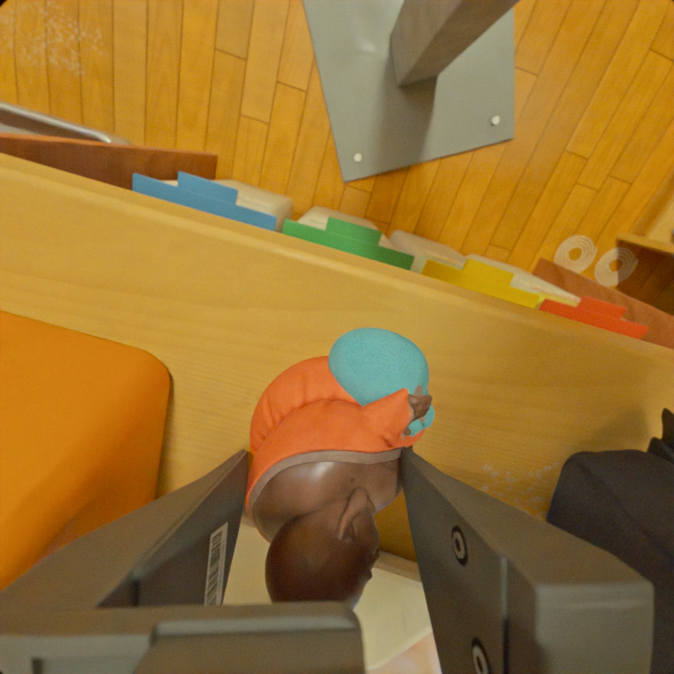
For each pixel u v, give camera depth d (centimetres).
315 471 11.0
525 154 87.3
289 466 11.2
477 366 15.8
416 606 23.5
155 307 14.3
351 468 11.2
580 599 5.4
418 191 91.4
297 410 12.9
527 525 7.3
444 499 8.8
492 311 14.6
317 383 13.5
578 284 82.9
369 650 25.6
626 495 14.2
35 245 13.0
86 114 82.6
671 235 87.3
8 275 13.6
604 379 16.2
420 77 75.2
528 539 6.8
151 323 14.6
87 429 10.6
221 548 9.8
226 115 82.9
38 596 5.2
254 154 86.9
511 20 73.9
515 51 77.6
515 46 77.1
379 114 81.9
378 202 92.6
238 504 11.4
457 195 91.9
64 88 80.2
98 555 6.2
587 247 98.6
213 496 9.2
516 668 5.9
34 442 9.5
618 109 82.9
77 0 72.8
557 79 80.0
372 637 25.8
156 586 6.5
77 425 10.5
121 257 13.3
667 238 87.7
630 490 14.3
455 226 95.7
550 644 5.4
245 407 16.8
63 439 9.9
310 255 13.5
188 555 7.8
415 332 14.9
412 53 61.0
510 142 86.0
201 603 8.5
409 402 12.5
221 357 15.4
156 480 18.2
